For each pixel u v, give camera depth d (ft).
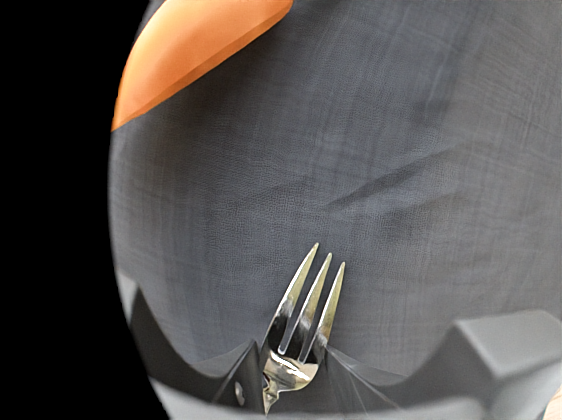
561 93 0.644
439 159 0.452
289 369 0.213
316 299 0.275
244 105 0.212
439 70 0.427
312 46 0.272
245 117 0.216
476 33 0.465
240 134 0.214
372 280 0.379
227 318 0.189
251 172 0.234
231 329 0.191
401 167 0.405
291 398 0.246
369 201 0.372
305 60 0.269
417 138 0.419
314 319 0.304
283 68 0.247
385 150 0.383
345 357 0.239
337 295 0.307
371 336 0.374
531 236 0.621
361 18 0.316
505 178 0.556
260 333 0.231
